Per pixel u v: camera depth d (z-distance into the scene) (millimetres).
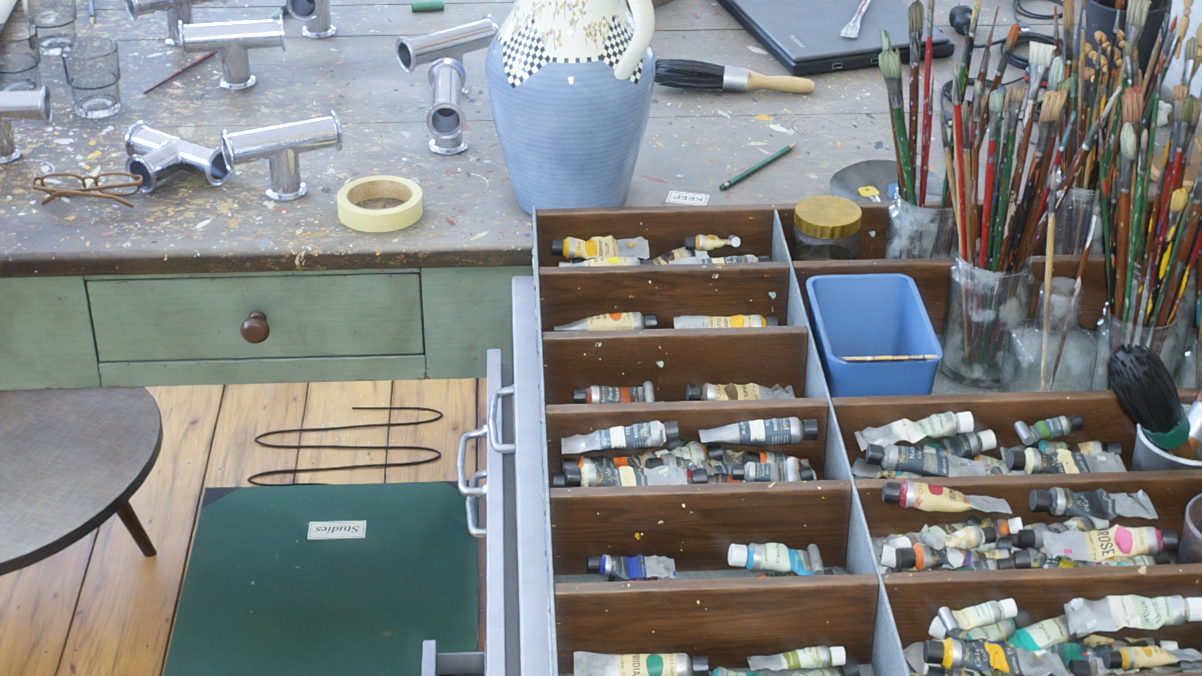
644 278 2016
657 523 1682
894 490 1644
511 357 2292
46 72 2613
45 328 2236
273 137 2239
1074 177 1878
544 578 1712
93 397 2717
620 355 1906
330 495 3008
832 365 1840
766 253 2163
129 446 2611
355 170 2351
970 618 1535
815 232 2059
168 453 3129
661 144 2419
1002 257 1966
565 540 1687
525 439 1903
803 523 1691
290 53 2672
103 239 2194
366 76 2603
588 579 1704
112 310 2229
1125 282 1813
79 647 2709
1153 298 1795
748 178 2335
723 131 2453
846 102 2533
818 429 1802
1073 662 1510
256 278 2216
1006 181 1843
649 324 2006
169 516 2979
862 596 1564
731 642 1584
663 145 2416
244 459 3115
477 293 2241
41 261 2164
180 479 3065
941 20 2788
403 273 2225
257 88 2567
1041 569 1573
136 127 2350
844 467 1714
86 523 2462
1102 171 1781
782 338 1905
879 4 2756
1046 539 1617
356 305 2242
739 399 1890
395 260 2187
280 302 2235
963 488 1679
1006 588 1568
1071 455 1740
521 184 2216
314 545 2892
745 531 1692
